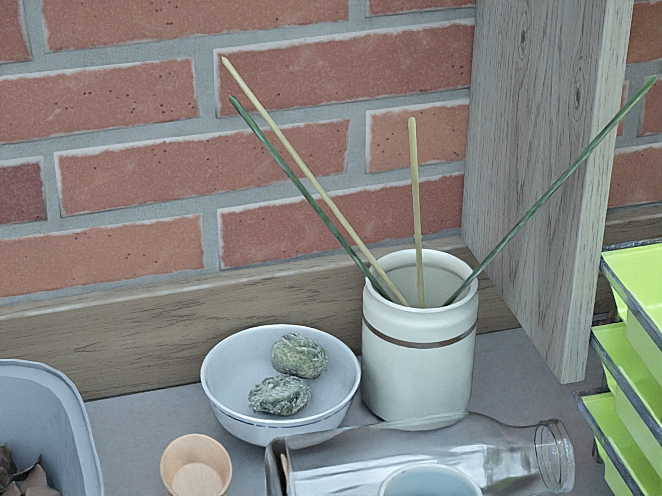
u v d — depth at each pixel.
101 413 1.258
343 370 1.249
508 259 1.201
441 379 1.215
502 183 1.189
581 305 1.096
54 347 1.231
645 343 1.037
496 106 1.177
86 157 1.169
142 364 1.265
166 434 1.236
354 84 1.202
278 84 1.182
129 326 1.241
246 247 1.257
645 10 1.246
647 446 1.058
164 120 1.173
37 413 1.137
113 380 1.266
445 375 1.214
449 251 1.294
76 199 1.186
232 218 1.238
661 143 1.325
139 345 1.254
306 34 1.170
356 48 1.185
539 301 1.150
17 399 1.140
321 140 1.224
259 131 1.044
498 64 1.160
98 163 1.175
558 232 1.094
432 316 1.181
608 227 1.330
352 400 1.208
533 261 1.150
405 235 1.299
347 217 1.271
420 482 1.013
